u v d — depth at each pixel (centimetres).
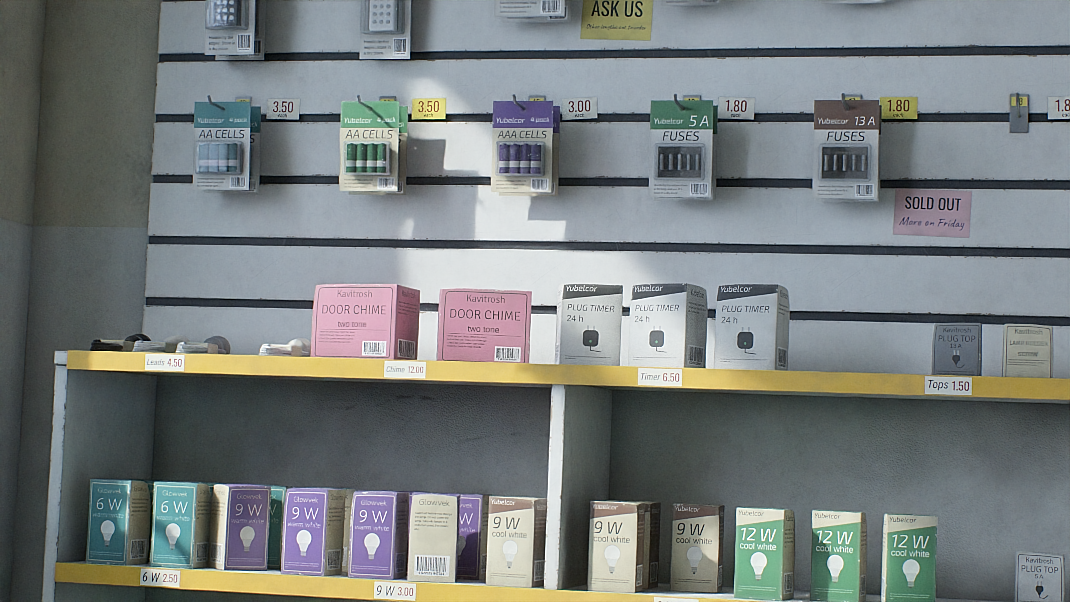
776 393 279.8
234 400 303.9
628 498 288.7
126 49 312.9
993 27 279.5
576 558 269.9
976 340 256.6
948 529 278.0
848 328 280.6
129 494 277.3
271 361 270.9
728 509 285.3
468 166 295.4
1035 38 278.1
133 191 310.6
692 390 281.1
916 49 282.4
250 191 299.9
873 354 279.5
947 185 279.9
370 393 299.0
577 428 269.0
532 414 293.0
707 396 287.3
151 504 287.3
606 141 290.9
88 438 285.0
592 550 262.4
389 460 297.4
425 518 267.3
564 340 269.0
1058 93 276.7
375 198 298.3
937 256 278.7
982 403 278.4
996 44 279.3
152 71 311.6
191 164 305.6
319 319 274.1
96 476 287.6
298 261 300.3
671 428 288.1
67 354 277.9
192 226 304.7
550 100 293.4
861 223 281.5
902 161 280.9
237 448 303.1
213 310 302.8
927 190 279.7
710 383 257.0
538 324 291.0
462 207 295.1
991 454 277.6
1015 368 255.2
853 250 282.1
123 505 277.4
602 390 283.4
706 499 286.1
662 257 287.6
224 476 303.2
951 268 278.1
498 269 293.0
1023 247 276.1
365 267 297.8
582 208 290.9
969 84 279.6
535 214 292.5
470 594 261.9
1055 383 247.1
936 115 281.0
